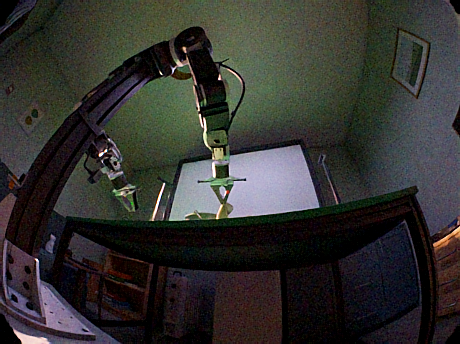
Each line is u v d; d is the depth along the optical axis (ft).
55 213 3.746
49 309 0.219
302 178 4.261
